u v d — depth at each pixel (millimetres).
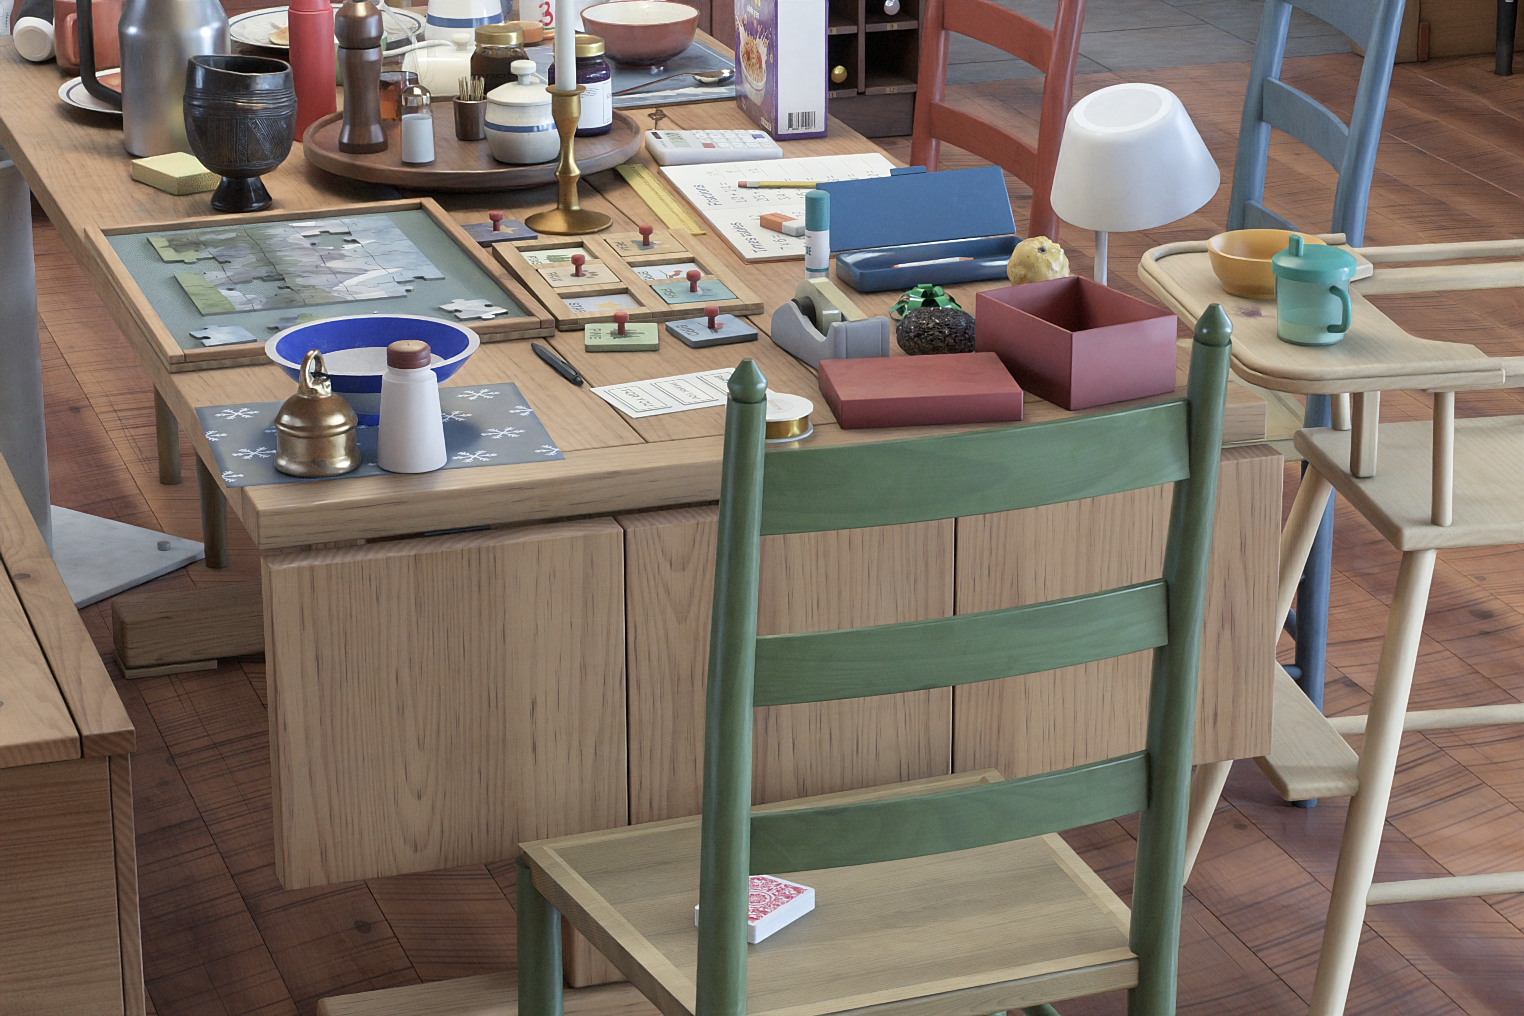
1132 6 9006
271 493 3376
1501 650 5117
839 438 3517
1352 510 5648
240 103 4209
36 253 6990
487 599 3386
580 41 4438
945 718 3569
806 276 3990
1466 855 4500
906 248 4045
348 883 4434
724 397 3632
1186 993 4164
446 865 3452
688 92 4798
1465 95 8145
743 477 2851
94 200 4328
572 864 3363
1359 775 3897
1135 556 3581
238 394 3647
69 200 4328
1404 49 8423
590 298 3932
